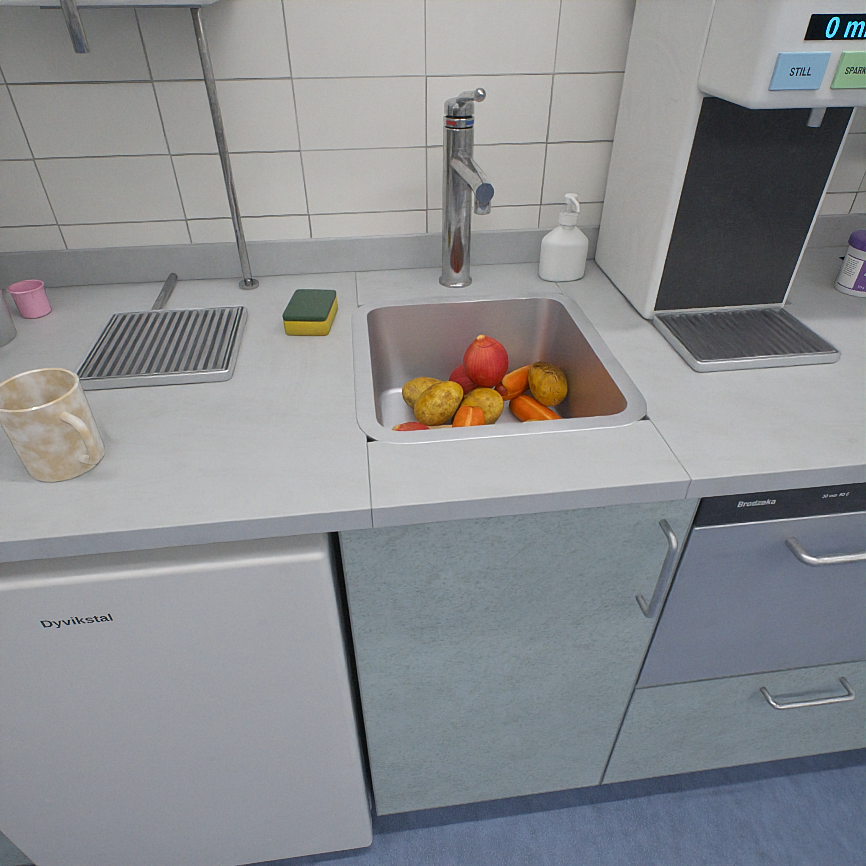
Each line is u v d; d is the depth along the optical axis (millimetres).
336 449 700
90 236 1018
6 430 618
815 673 1008
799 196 851
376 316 991
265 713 826
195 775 901
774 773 1284
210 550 658
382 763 1005
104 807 923
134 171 968
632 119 927
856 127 1071
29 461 638
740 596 843
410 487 649
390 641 808
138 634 696
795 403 771
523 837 1191
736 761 1179
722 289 924
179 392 793
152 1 676
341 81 931
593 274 1090
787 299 1009
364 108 956
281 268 1080
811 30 621
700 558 781
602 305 992
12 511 621
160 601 668
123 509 623
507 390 966
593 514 711
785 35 621
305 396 785
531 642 851
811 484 688
